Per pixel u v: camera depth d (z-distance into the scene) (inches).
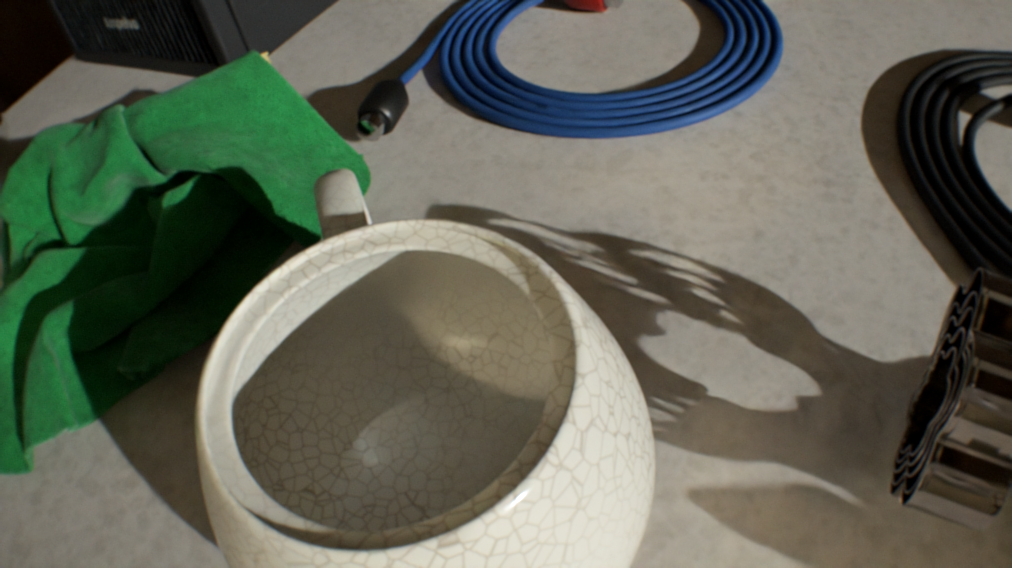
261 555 5.31
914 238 10.21
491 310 9.25
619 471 6.11
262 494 5.53
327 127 13.02
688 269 10.52
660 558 7.69
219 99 12.11
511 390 9.19
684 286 10.32
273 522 5.33
